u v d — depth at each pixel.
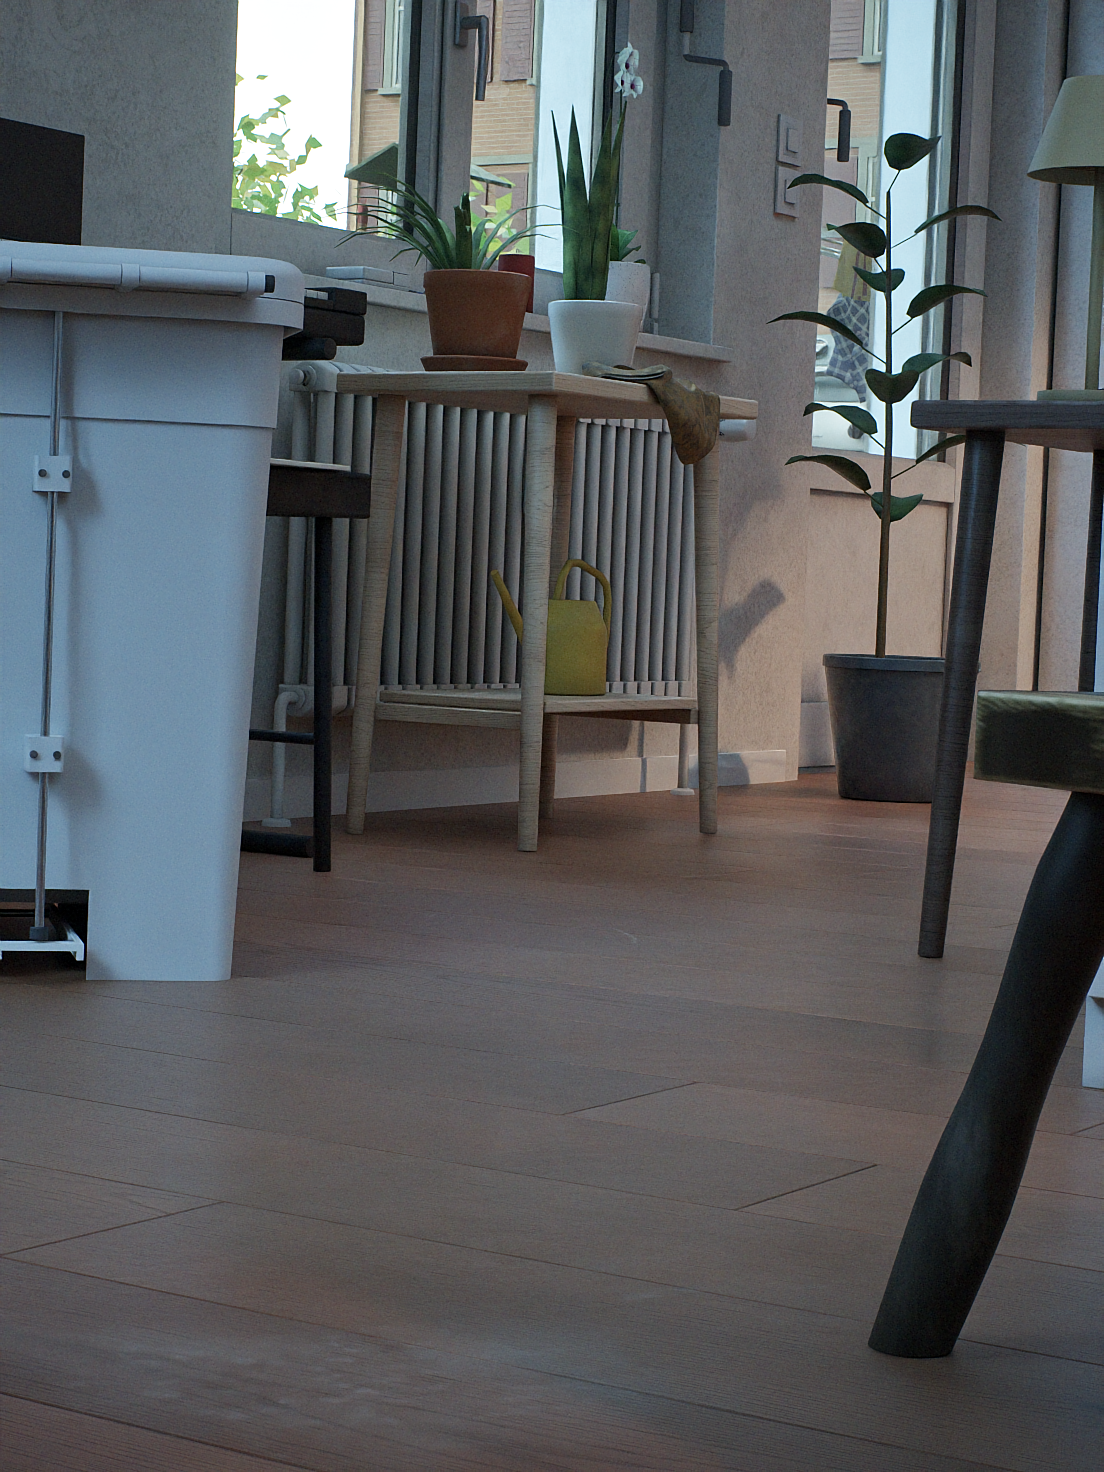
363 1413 1.313
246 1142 1.921
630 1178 1.855
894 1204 1.808
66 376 2.570
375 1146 1.925
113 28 3.992
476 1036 2.401
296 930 3.053
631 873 3.787
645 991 2.704
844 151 5.690
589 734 5.108
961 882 3.842
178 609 2.617
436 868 3.751
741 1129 2.037
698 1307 1.531
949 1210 1.427
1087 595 3.306
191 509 2.611
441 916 3.230
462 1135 1.975
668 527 5.109
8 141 3.708
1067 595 6.597
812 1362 1.431
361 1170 1.846
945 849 3.026
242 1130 1.961
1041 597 6.665
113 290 2.557
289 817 4.410
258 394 2.617
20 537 2.578
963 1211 1.425
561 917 3.266
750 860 4.032
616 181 4.444
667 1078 2.235
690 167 5.389
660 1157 1.927
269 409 2.630
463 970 2.800
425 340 4.635
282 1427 1.287
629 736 5.219
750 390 5.502
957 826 3.031
